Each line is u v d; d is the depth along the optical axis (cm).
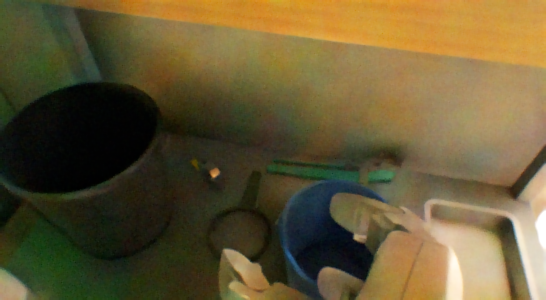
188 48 85.5
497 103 81.2
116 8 14.5
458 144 91.8
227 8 13.6
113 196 61.5
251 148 98.8
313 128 96.8
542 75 74.4
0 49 97.1
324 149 101.9
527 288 72.4
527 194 88.1
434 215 86.0
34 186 70.6
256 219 84.9
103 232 68.1
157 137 64.8
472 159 94.6
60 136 76.4
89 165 84.7
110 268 76.5
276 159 94.8
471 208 83.1
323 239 80.3
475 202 89.6
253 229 83.3
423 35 13.0
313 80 85.5
